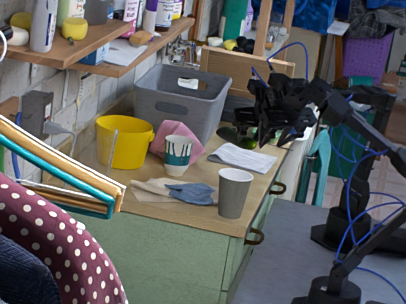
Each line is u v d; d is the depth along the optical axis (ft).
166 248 8.992
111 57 8.989
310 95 7.905
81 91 9.675
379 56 20.582
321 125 13.180
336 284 8.149
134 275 9.139
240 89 11.489
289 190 11.860
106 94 10.603
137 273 9.126
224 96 11.099
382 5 20.500
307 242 9.848
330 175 19.746
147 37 9.583
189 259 8.968
